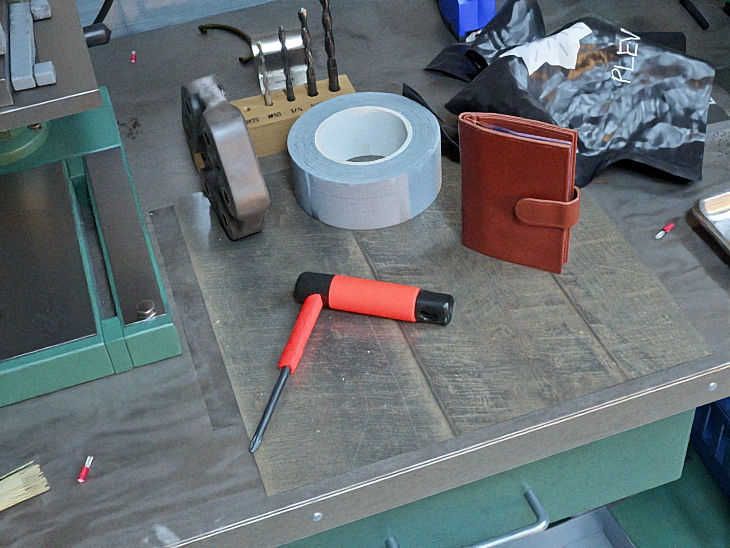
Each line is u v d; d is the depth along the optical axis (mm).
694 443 1563
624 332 782
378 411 745
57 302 799
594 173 902
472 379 760
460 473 733
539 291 819
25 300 803
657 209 880
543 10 1123
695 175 882
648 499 1513
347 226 886
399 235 879
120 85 1079
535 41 936
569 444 754
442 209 899
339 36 1116
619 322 789
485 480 825
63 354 762
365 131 943
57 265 829
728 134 945
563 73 934
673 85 946
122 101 1058
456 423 732
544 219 793
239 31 1129
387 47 1094
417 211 892
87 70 708
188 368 790
